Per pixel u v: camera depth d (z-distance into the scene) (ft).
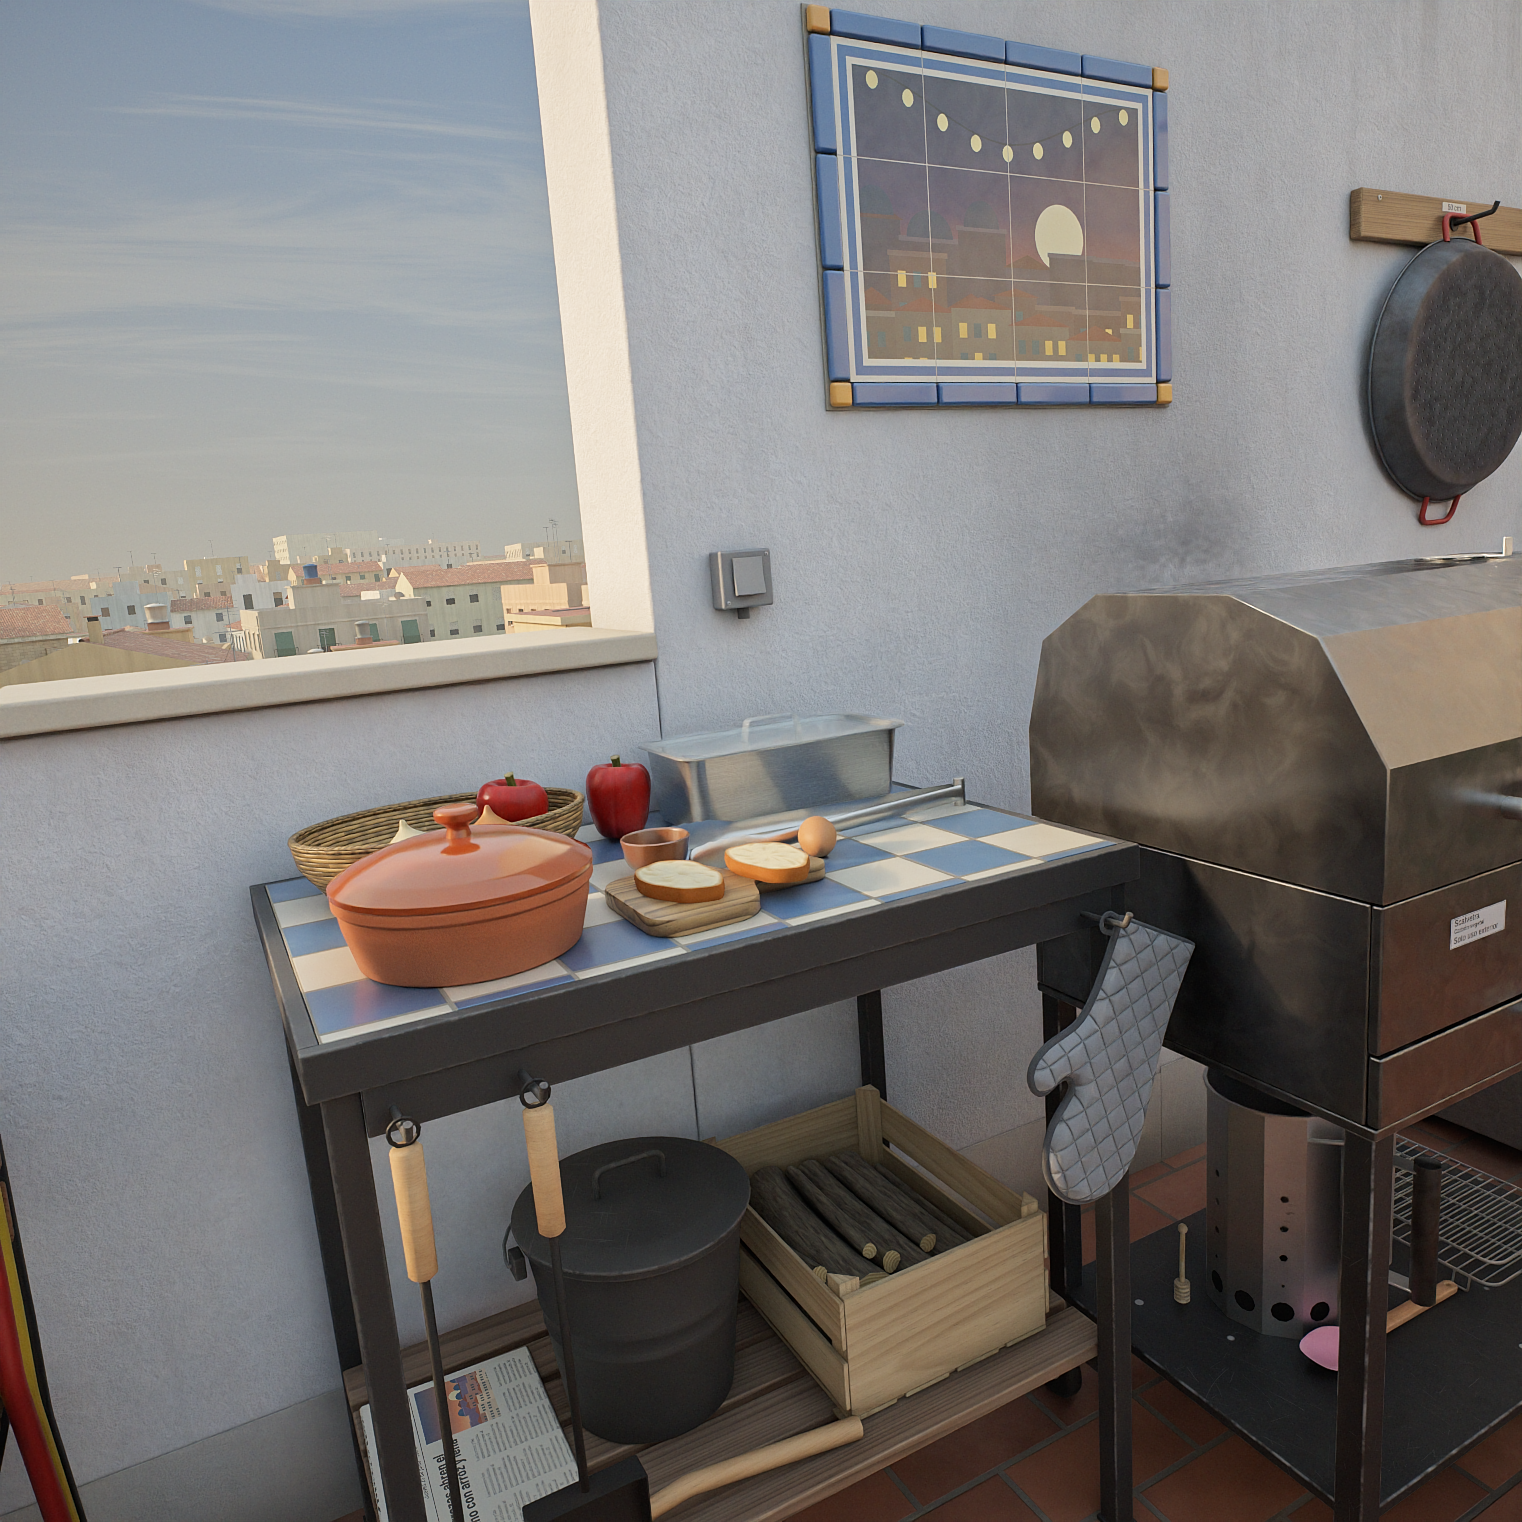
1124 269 5.894
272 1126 4.441
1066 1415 5.033
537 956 3.127
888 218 5.190
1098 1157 3.793
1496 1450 4.661
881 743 4.740
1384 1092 3.414
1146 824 4.082
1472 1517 4.361
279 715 4.263
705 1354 4.023
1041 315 5.676
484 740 4.647
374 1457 4.018
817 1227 4.510
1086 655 4.221
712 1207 4.038
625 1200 4.089
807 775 4.595
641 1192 4.129
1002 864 3.793
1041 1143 6.462
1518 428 7.411
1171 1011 3.898
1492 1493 4.459
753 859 3.701
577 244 5.037
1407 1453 3.960
